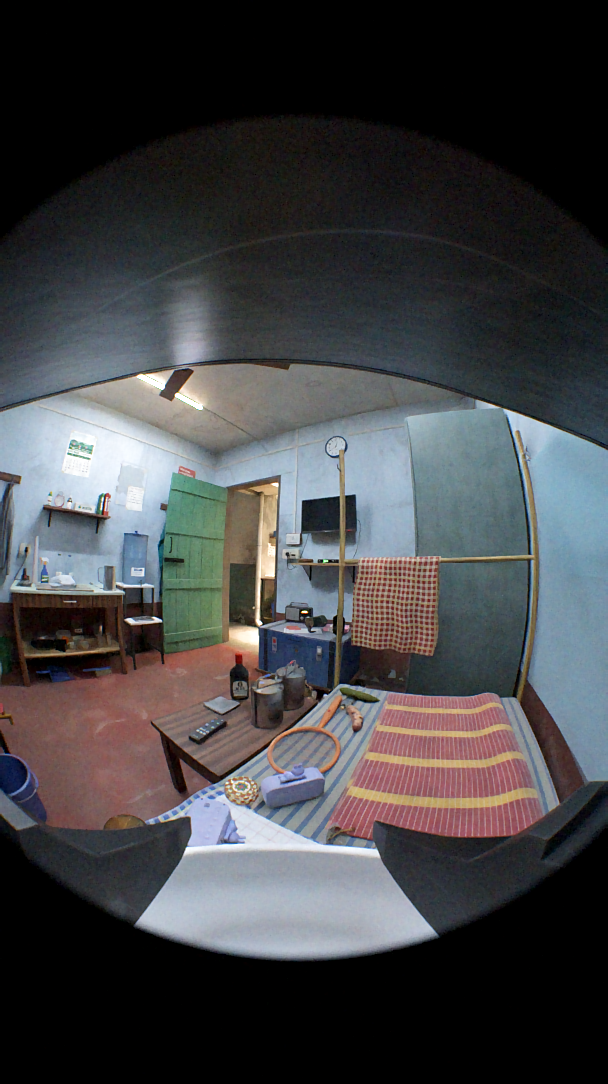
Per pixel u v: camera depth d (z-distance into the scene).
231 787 0.355
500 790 0.233
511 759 0.303
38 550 1.416
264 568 4.283
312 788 0.359
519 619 0.804
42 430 1.364
